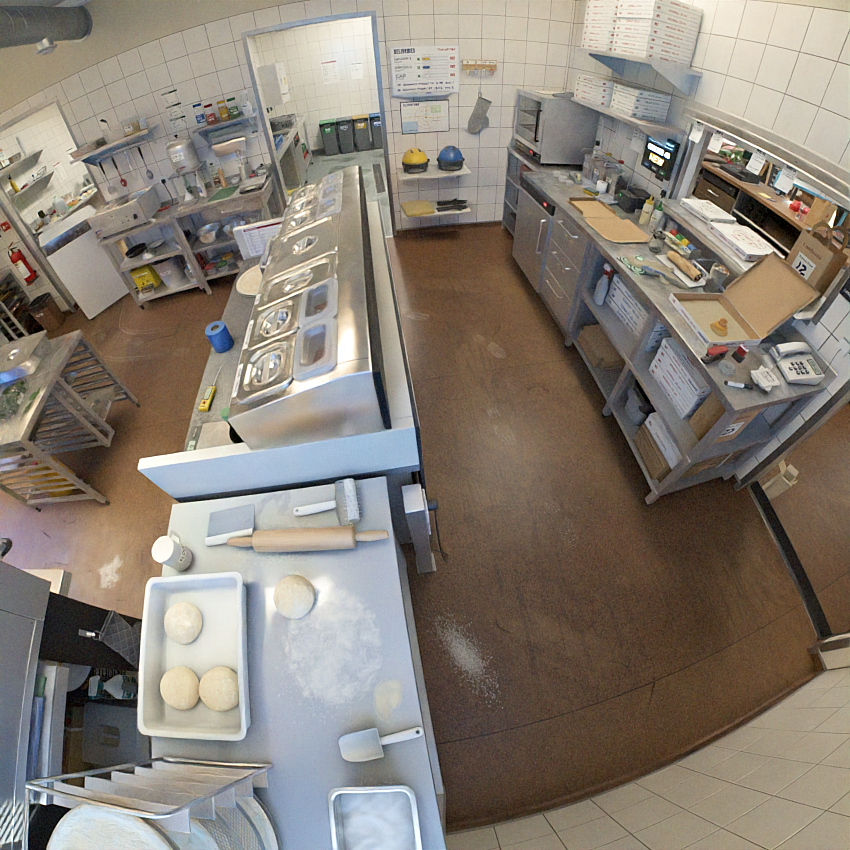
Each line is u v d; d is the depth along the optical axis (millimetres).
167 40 1777
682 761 1023
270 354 870
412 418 948
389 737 638
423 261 3362
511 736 1247
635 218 2070
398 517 1411
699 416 1501
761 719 1040
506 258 3371
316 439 911
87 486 1750
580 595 1607
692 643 1400
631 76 1865
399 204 3423
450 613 1593
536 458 2077
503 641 1504
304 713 684
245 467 948
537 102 2671
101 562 1686
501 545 1785
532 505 1907
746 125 1152
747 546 1653
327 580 883
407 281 3162
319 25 4369
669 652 1392
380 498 1021
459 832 957
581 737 1216
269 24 1919
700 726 1159
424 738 655
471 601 1624
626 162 2257
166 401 2432
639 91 1572
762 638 1347
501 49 2352
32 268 2781
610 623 1511
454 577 1697
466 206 3315
